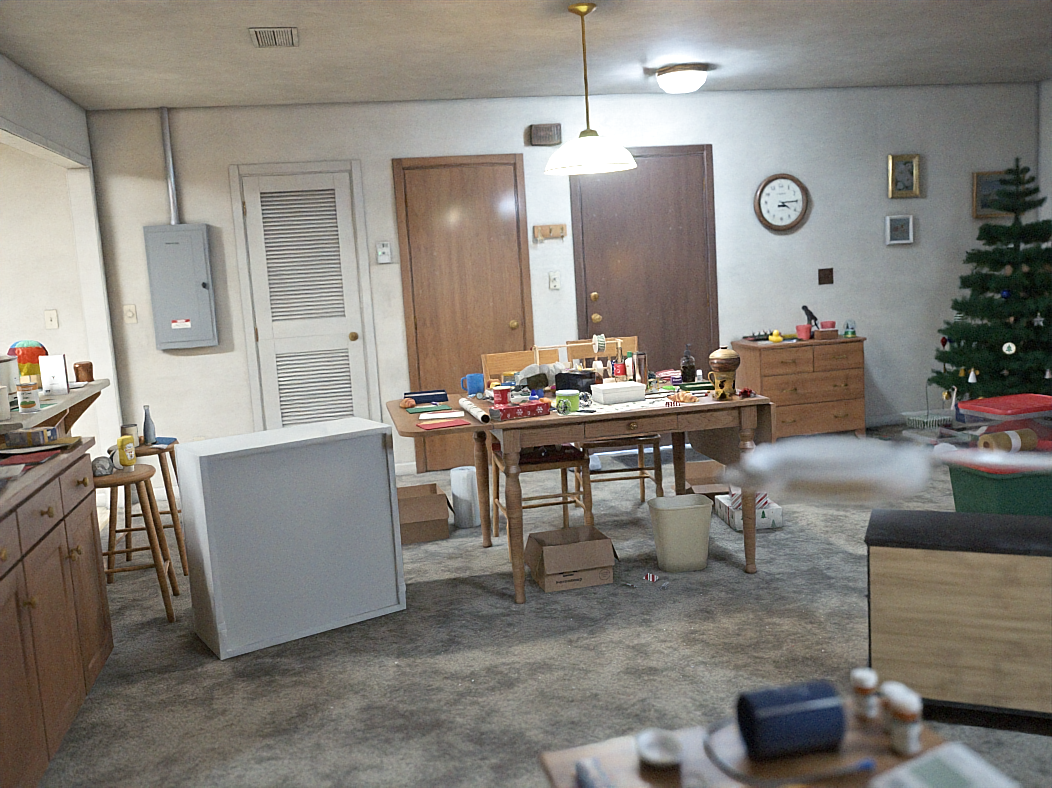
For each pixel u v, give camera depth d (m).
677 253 6.686
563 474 4.883
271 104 6.034
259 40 4.353
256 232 6.120
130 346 6.051
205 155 6.007
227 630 3.568
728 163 6.682
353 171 6.181
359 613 3.861
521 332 6.534
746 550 4.116
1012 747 2.614
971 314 6.187
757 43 5.109
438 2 3.916
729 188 6.705
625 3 4.116
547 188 6.454
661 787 1.405
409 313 6.357
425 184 6.293
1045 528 2.747
